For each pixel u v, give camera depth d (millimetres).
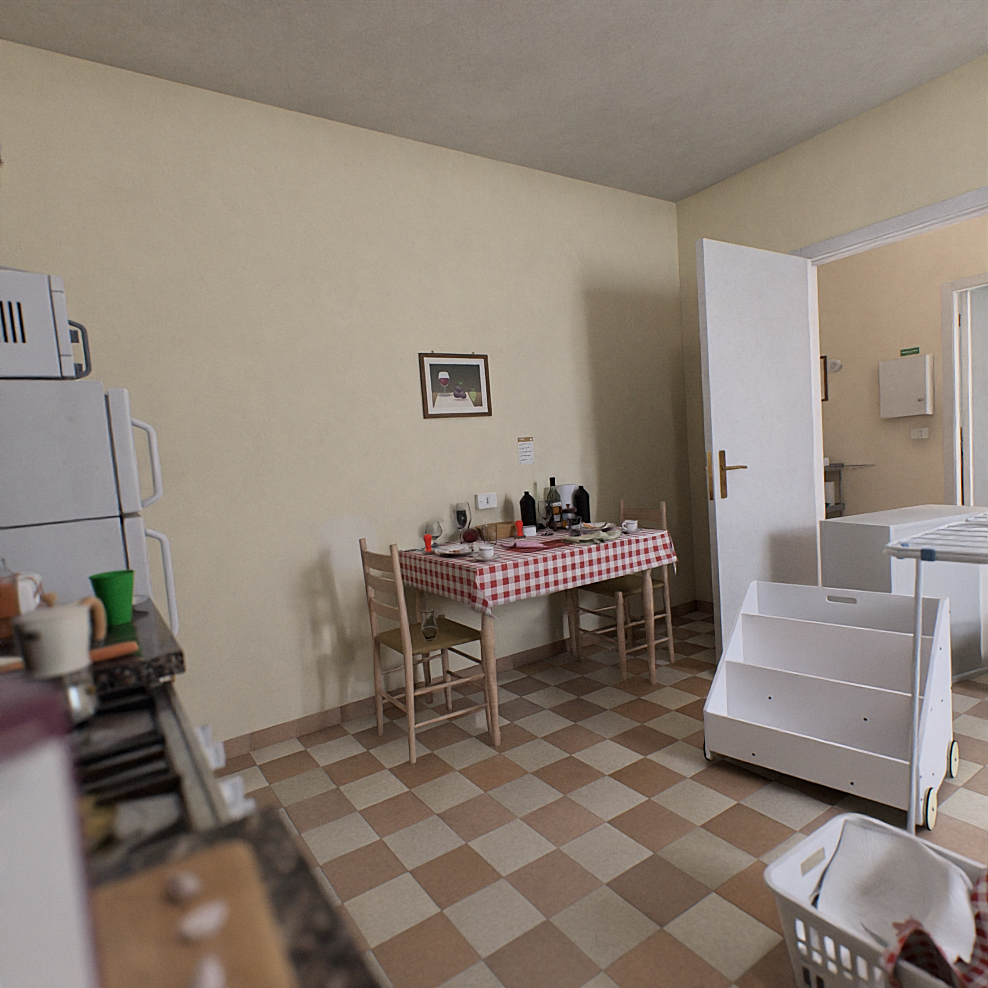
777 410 3230
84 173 2285
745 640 2414
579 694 2989
